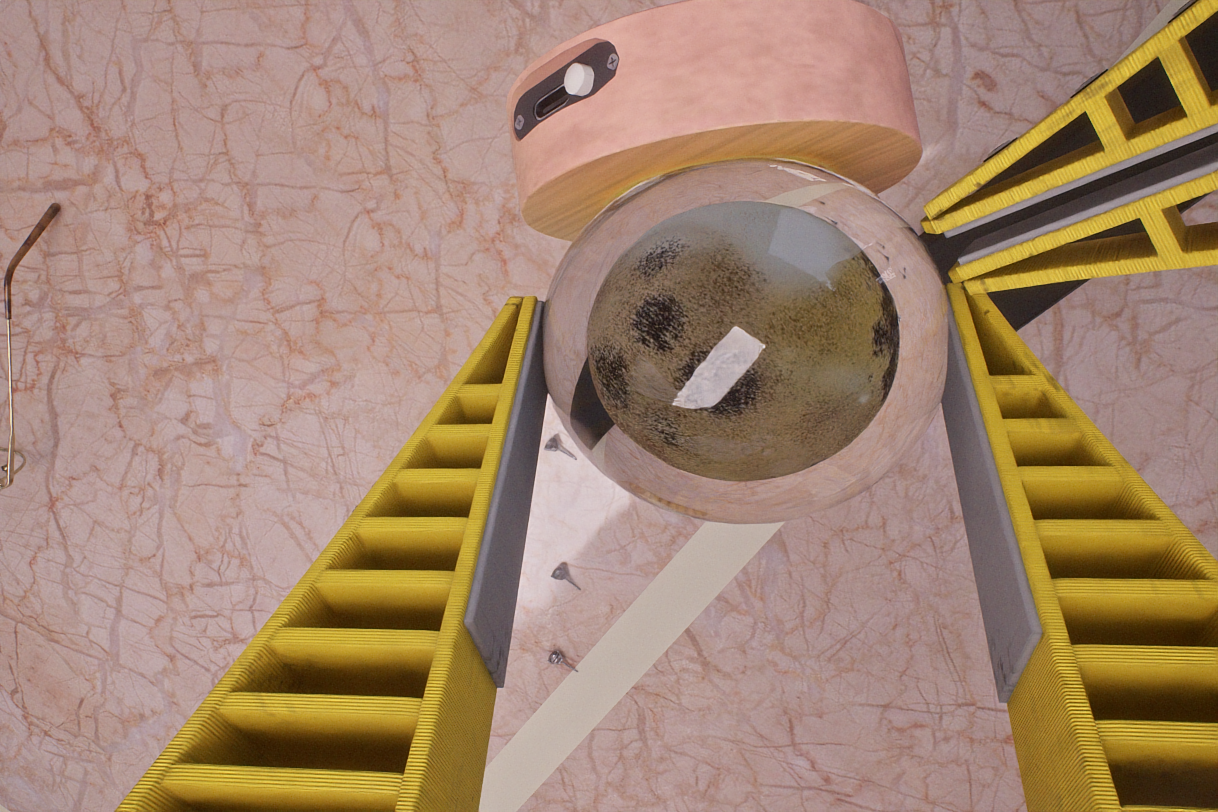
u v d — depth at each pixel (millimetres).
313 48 393
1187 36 322
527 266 398
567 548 425
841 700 417
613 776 448
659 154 128
